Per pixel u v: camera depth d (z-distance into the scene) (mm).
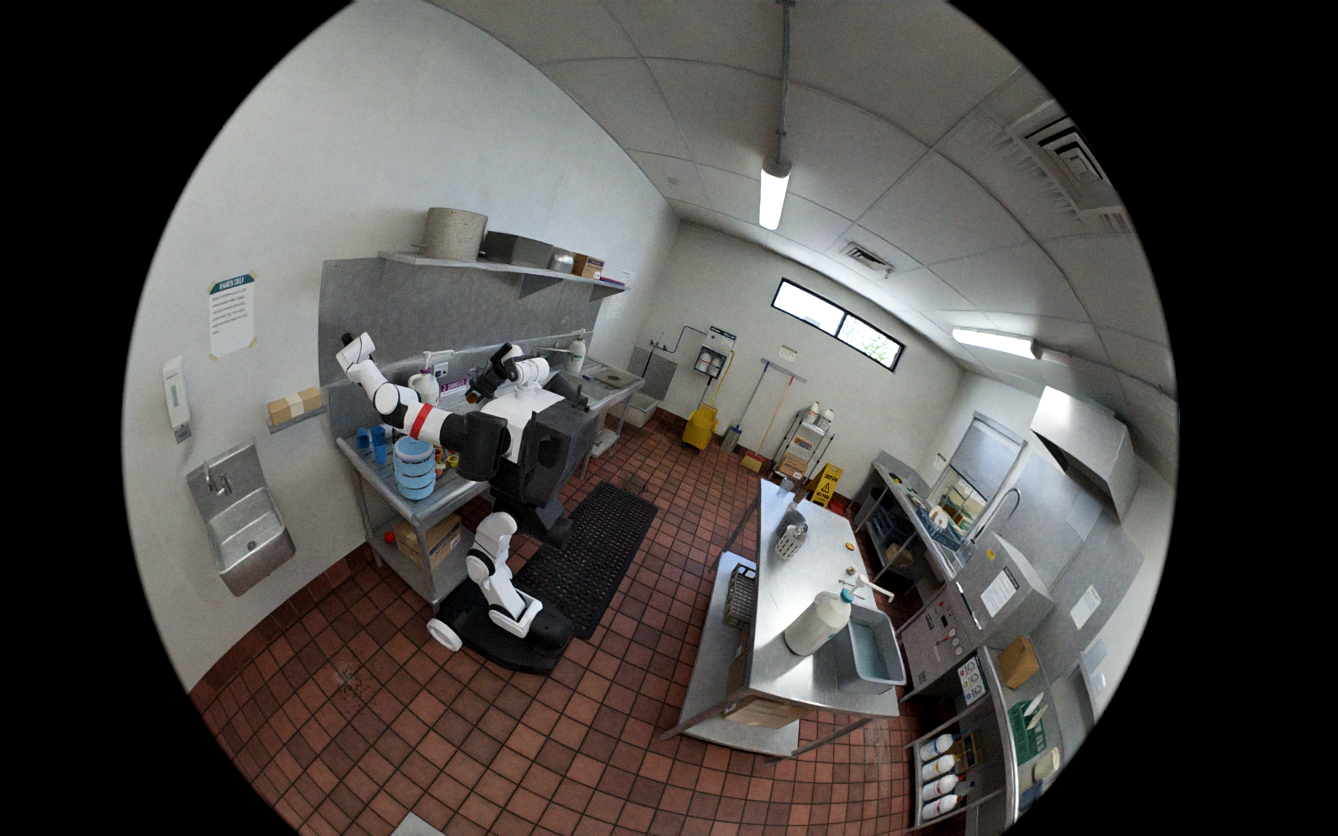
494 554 1135
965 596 1461
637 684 1469
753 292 3906
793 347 3993
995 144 255
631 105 1169
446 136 771
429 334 1357
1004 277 880
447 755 756
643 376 4495
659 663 1630
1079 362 666
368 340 683
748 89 768
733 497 3610
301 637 755
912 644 1795
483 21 348
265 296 455
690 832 713
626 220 2606
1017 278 777
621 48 643
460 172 972
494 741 926
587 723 1182
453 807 531
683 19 412
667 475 3543
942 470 3227
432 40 304
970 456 2697
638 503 2928
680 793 923
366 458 1033
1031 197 296
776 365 4126
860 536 3803
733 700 888
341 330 860
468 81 620
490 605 1297
